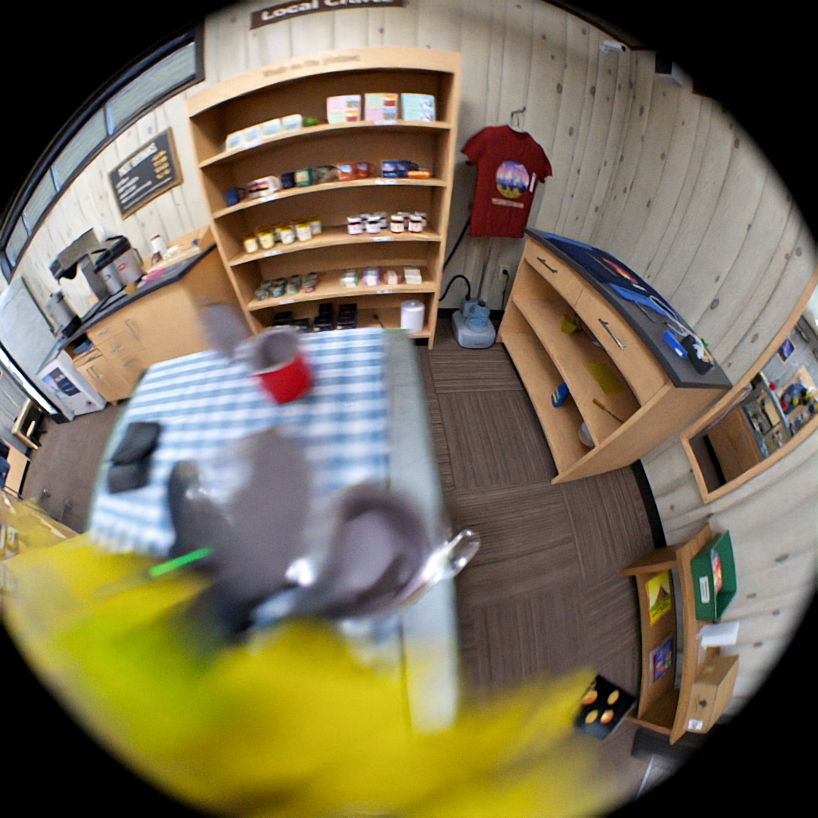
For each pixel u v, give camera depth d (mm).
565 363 1101
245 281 1212
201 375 316
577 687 548
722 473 523
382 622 166
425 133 753
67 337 676
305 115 592
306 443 119
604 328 748
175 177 621
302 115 588
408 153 875
